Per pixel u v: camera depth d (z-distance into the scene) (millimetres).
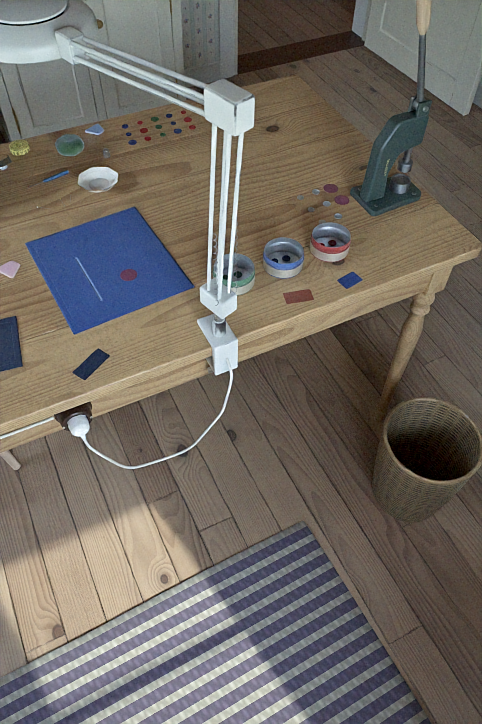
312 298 1194
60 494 1745
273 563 1621
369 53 3469
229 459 1822
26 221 1331
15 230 1312
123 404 1191
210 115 751
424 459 1782
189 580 1590
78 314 1159
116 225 1324
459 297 2259
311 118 1610
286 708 1410
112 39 2508
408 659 1484
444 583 1600
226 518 1706
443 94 3108
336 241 1299
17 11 946
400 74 3316
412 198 1376
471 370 2045
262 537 1672
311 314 1185
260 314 1167
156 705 1411
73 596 1568
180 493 1752
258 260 1262
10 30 926
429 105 1224
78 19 966
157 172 1450
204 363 1214
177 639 1500
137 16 2486
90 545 1653
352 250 1285
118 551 1643
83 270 1235
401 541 1670
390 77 3295
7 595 1568
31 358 1093
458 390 1992
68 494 1746
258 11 3801
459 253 1283
